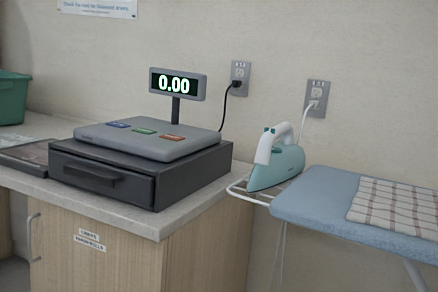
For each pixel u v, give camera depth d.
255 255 1.433
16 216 2.025
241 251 1.340
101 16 1.554
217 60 1.355
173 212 0.921
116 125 1.117
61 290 1.071
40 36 1.736
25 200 1.966
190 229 0.971
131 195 0.916
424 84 1.077
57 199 0.971
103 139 1.020
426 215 0.828
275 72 1.265
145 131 1.079
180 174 0.963
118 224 0.889
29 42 1.776
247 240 1.374
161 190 0.901
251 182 0.900
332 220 0.770
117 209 0.913
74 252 1.017
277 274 1.405
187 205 0.965
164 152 0.937
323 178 1.012
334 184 0.975
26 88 1.554
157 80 1.203
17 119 1.561
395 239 0.720
